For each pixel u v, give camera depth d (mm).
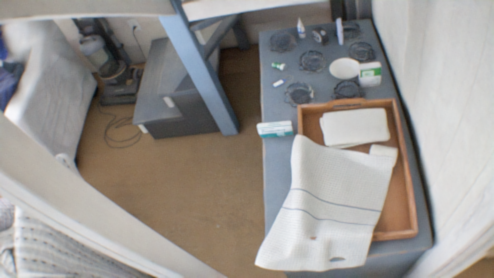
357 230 964
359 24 1496
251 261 1807
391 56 1305
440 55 765
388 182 1070
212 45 1795
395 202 1031
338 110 1255
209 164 2194
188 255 1119
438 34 745
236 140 2250
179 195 2116
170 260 988
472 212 628
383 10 1264
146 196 2159
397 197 1038
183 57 1709
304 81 1378
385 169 1083
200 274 1187
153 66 2473
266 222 1099
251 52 2659
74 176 650
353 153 1137
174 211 2064
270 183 1171
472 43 567
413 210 965
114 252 824
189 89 1960
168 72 2075
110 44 2406
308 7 2399
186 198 2095
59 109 2234
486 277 1431
